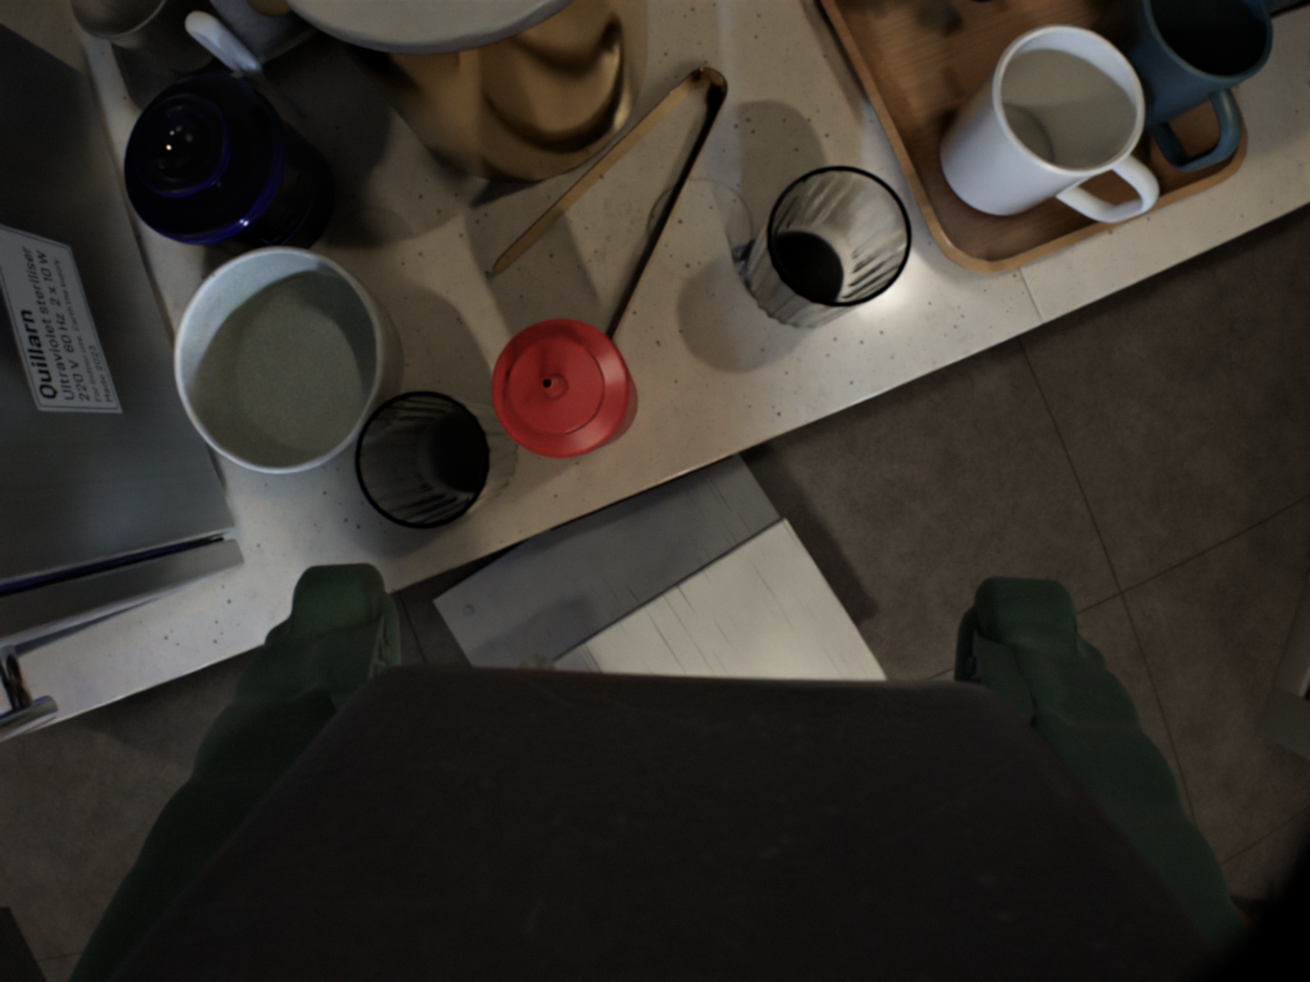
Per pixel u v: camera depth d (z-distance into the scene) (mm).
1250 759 1202
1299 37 410
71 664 477
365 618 127
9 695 275
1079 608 1251
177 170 382
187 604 470
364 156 469
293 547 464
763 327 440
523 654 1334
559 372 281
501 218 458
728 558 537
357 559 459
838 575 1297
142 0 456
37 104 408
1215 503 1231
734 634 535
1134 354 1257
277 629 129
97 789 1425
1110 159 337
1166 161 414
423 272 462
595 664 544
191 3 427
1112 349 1262
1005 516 1271
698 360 443
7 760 1449
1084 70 361
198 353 412
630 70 397
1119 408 1257
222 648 466
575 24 304
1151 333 1255
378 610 132
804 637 530
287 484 466
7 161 366
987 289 428
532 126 374
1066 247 424
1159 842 66
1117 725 91
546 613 1333
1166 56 337
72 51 495
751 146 445
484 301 457
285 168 398
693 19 451
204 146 383
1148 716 1229
